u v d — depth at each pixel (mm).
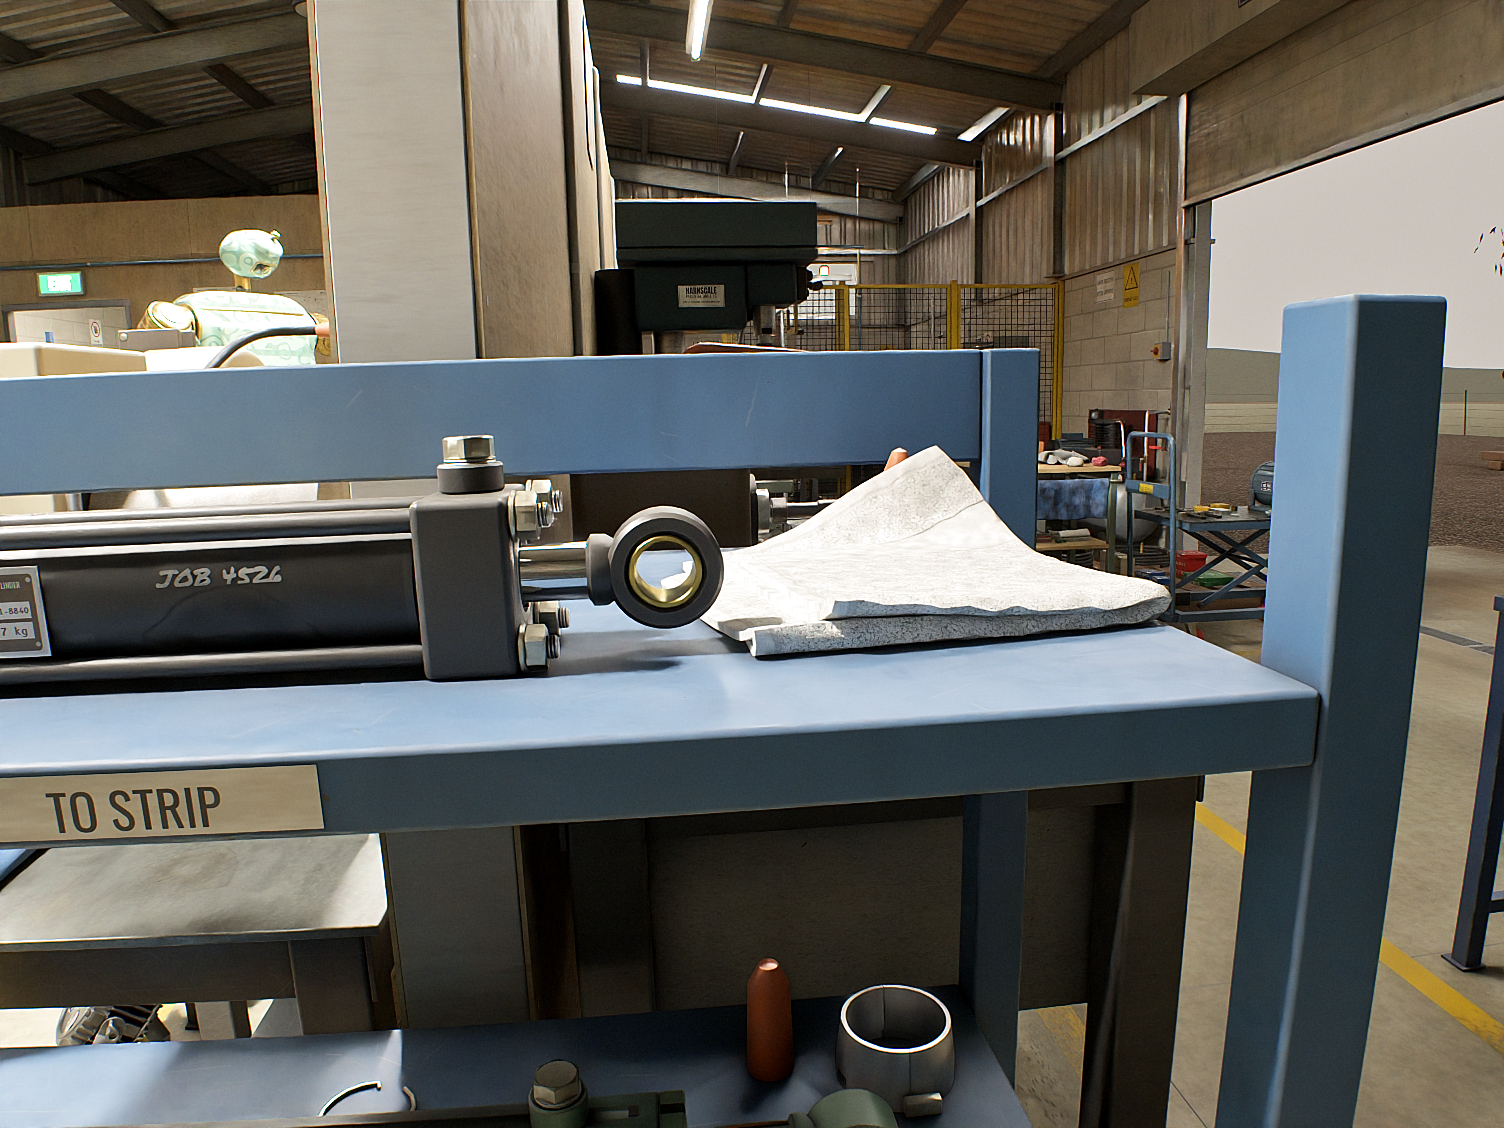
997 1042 763
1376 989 1805
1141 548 5909
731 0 7090
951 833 912
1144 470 6073
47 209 6708
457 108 654
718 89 9149
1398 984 1816
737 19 7027
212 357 1218
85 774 292
